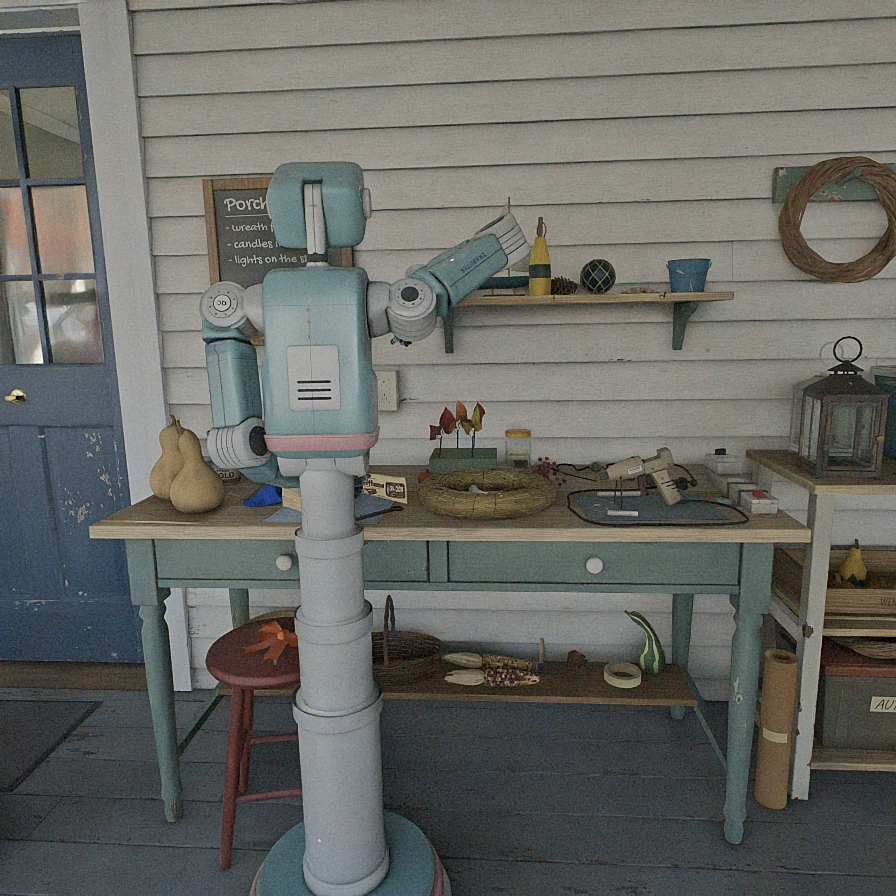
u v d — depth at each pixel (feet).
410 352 6.389
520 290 6.236
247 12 5.968
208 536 4.590
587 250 6.127
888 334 6.059
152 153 6.242
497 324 6.264
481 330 6.329
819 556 5.016
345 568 3.679
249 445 3.506
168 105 6.159
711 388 6.244
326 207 3.485
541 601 6.750
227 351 3.509
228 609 7.048
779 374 6.194
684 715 6.569
